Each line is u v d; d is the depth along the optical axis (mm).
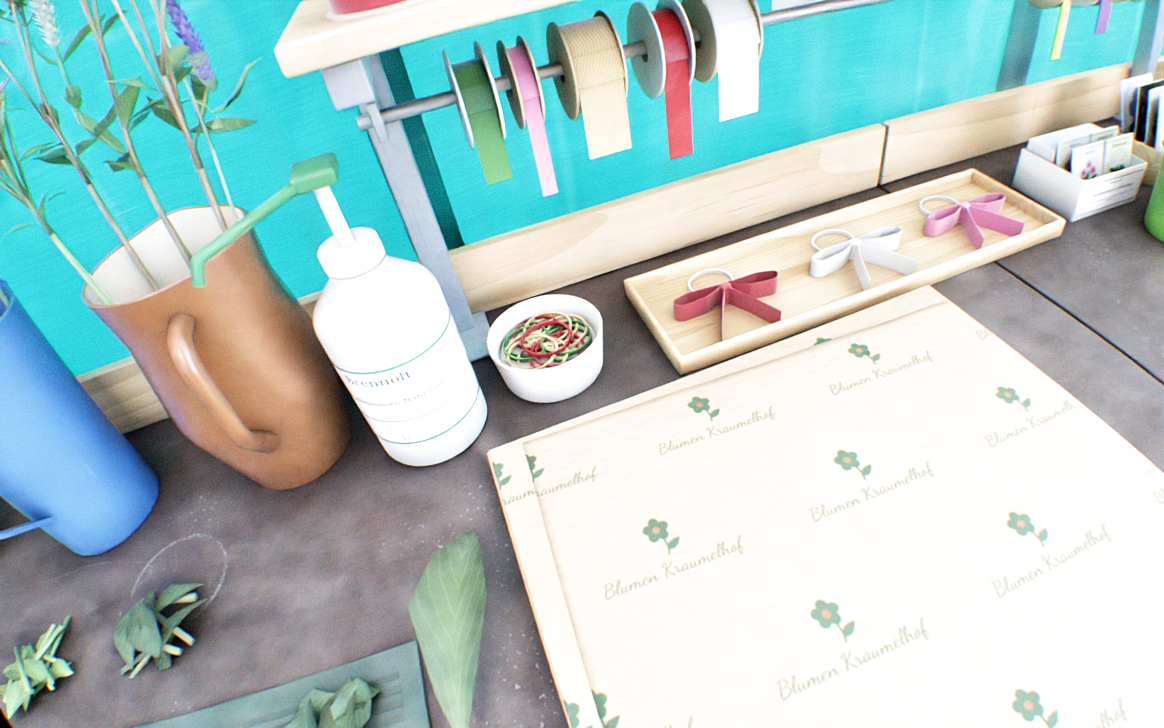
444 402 499
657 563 417
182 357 371
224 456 481
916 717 317
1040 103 783
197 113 391
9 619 462
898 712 321
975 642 341
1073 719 295
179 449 604
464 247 652
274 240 776
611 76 464
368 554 478
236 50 635
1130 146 653
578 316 606
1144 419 451
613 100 478
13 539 537
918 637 350
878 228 700
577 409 563
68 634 449
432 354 470
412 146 701
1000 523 394
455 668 359
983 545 385
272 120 695
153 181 698
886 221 709
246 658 421
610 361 606
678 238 725
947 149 779
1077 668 315
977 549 384
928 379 502
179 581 480
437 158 798
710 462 473
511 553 461
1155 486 388
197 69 398
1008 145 812
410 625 427
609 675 365
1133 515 376
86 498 477
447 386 495
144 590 476
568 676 369
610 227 684
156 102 376
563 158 882
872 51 901
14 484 428
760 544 415
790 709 334
